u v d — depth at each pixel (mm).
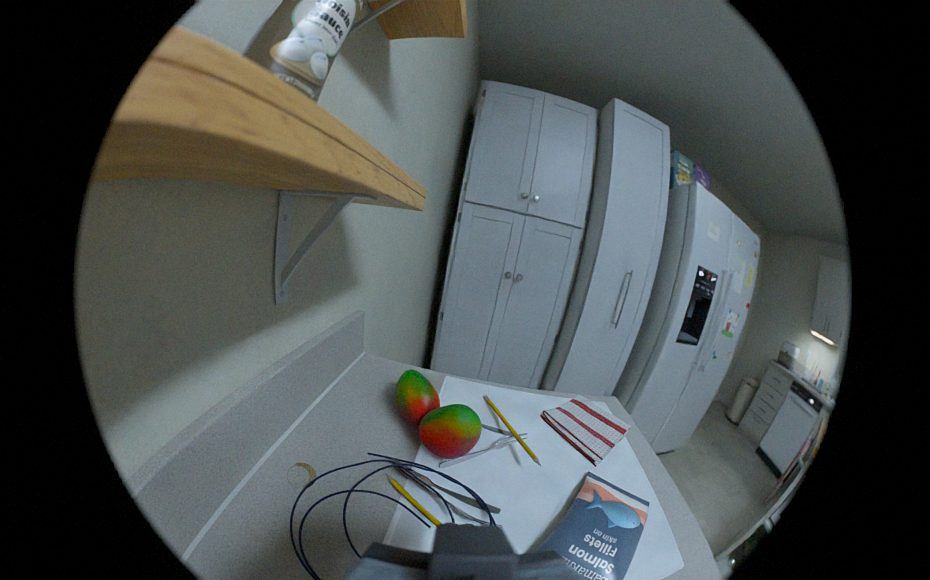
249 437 156
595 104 1249
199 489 60
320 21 59
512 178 1103
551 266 1181
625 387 1094
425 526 165
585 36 641
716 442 1024
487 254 1197
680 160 870
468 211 1150
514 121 1032
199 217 104
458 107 935
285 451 198
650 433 993
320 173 107
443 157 922
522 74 1175
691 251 768
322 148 92
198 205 100
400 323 828
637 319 1031
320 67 84
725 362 855
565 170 1067
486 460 274
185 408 88
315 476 185
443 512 186
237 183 132
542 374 1329
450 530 67
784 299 891
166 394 69
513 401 419
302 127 73
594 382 1133
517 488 229
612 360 1097
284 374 229
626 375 1119
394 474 227
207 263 123
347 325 393
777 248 1017
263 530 87
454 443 243
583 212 1098
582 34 635
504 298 1229
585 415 379
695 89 546
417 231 810
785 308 862
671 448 1022
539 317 1244
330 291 352
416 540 146
